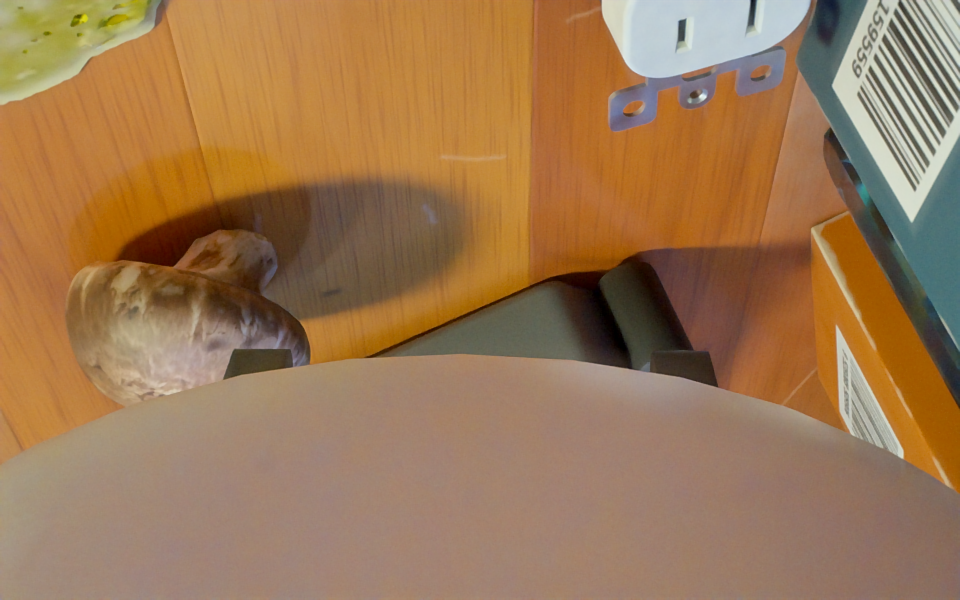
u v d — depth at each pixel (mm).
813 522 67
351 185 304
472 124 301
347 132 291
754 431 74
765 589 61
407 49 278
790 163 346
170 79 266
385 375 76
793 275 387
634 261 359
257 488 66
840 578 64
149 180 285
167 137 277
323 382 76
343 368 78
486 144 307
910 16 272
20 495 73
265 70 271
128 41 256
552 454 68
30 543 67
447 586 59
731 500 67
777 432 75
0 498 73
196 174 288
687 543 63
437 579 59
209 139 281
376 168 302
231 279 290
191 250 298
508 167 315
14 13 233
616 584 60
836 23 296
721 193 347
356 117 289
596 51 294
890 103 283
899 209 286
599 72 300
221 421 73
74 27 244
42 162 273
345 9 265
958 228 269
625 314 346
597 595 59
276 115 281
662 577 61
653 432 71
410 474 66
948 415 338
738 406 77
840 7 294
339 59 275
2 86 252
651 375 80
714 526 65
